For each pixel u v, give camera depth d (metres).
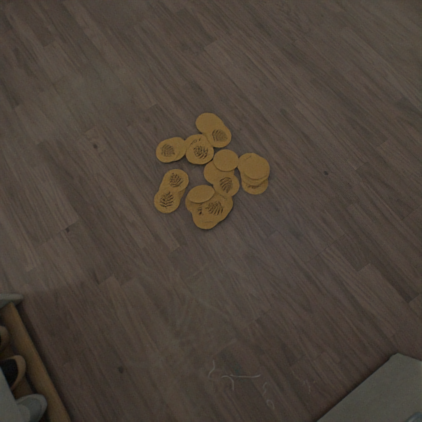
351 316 0.986
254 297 1.014
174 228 1.090
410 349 0.953
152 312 1.014
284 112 1.200
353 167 1.125
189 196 1.089
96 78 1.281
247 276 1.034
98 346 0.992
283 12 1.337
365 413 0.755
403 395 0.722
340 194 1.099
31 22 1.381
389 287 1.006
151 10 1.371
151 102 1.238
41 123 1.232
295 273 1.030
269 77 1.248
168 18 1.354
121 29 1.348
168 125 1.205
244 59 1.277
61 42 1.342
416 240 1.044
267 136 1.174
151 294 1.030
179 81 1.260
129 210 1.115
